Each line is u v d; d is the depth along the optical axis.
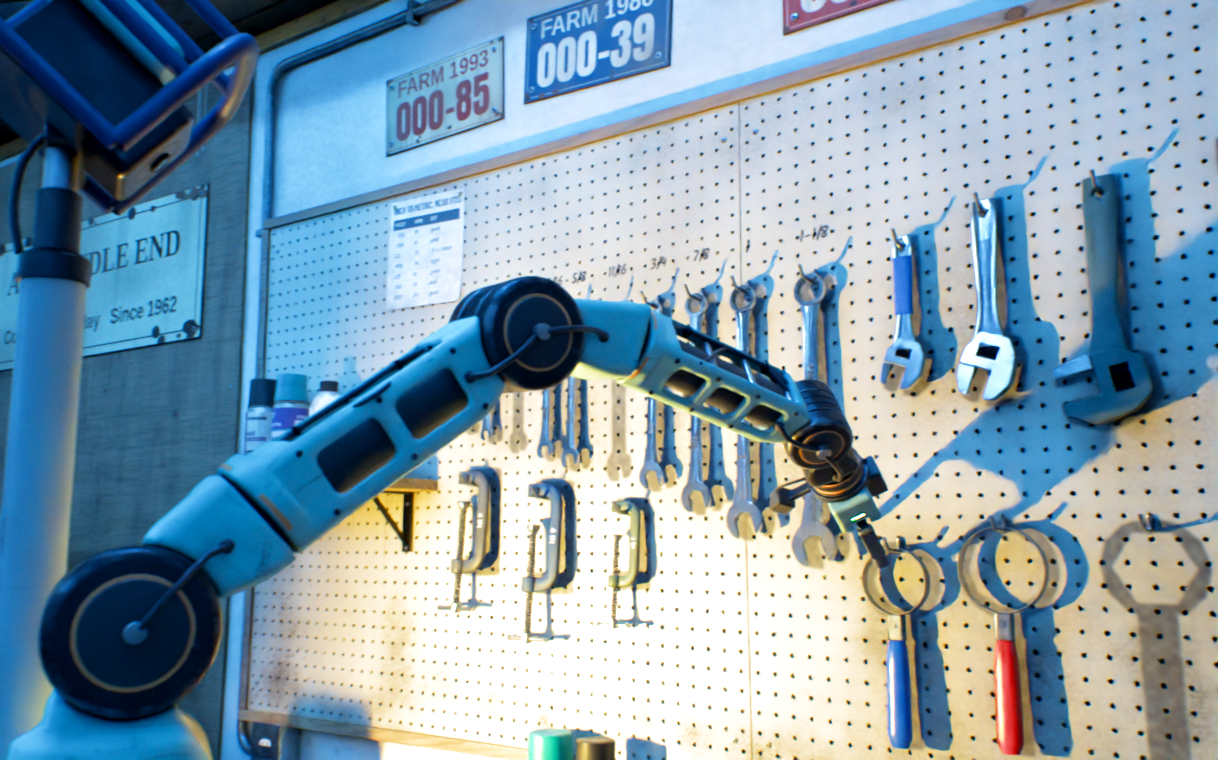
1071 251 1.293
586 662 1.643
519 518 1.755
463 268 1.897
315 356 2.113
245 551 0.856
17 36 0.900
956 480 1.341
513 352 0.975
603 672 1.622
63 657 0.782
